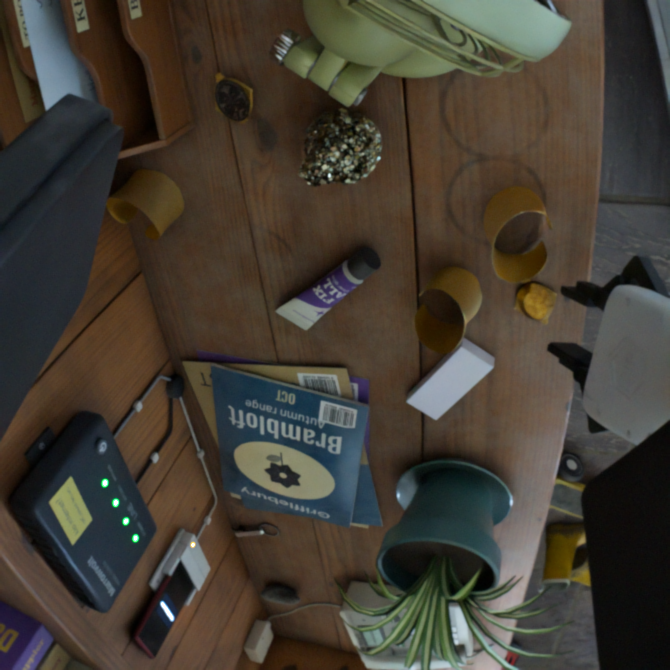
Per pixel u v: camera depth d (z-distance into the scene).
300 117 0.515
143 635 0.657
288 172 0.548
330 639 1.062
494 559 0.566
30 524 0.483
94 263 0.599
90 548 0.544
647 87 1.108
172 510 0.757
